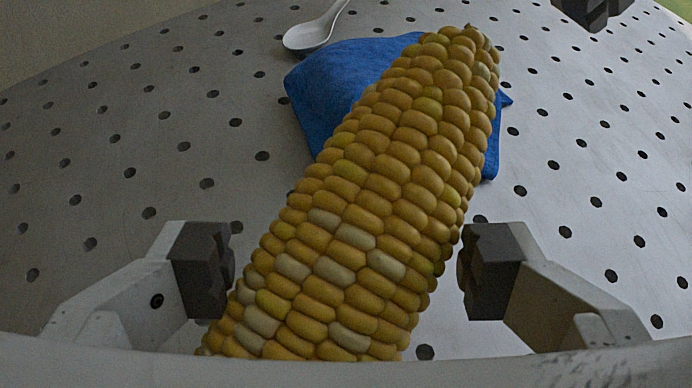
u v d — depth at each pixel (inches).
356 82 12.04
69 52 23.12
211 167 13.46
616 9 3.61
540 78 17.15
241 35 18.23
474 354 10.03
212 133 14.40
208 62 16.95
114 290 2.91
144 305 3.16
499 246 3.47
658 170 14.15
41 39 21.42
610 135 15.18
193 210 12.42
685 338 2.07
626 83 17.51
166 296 3.36
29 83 16.22
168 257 3.34
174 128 14.52
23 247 11.30
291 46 17.17
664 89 17.53
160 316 3.34
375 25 19.01
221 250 3.78
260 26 18.72
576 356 2.05
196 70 16.96
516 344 10.18
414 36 15.73
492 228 3.71
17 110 15.12
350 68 12.80
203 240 3.56
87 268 11.04
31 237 11.53
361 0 20.51
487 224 3.77
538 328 3.24
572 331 2.63
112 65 16.88
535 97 16.30
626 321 2.57
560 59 18.23
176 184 13.00
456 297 10.99
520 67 17.55
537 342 3.28
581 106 16.16
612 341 2.43
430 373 2.01
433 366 2.06
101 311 2.70
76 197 12.71
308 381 1.97
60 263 11.07
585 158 14.32
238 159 13.70
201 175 13.25
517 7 21.14
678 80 18.18
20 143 13.97
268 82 16.16
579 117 15.72
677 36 21.29
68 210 12.22
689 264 11.63
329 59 13.38
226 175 13.28
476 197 13.06
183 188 12.91
